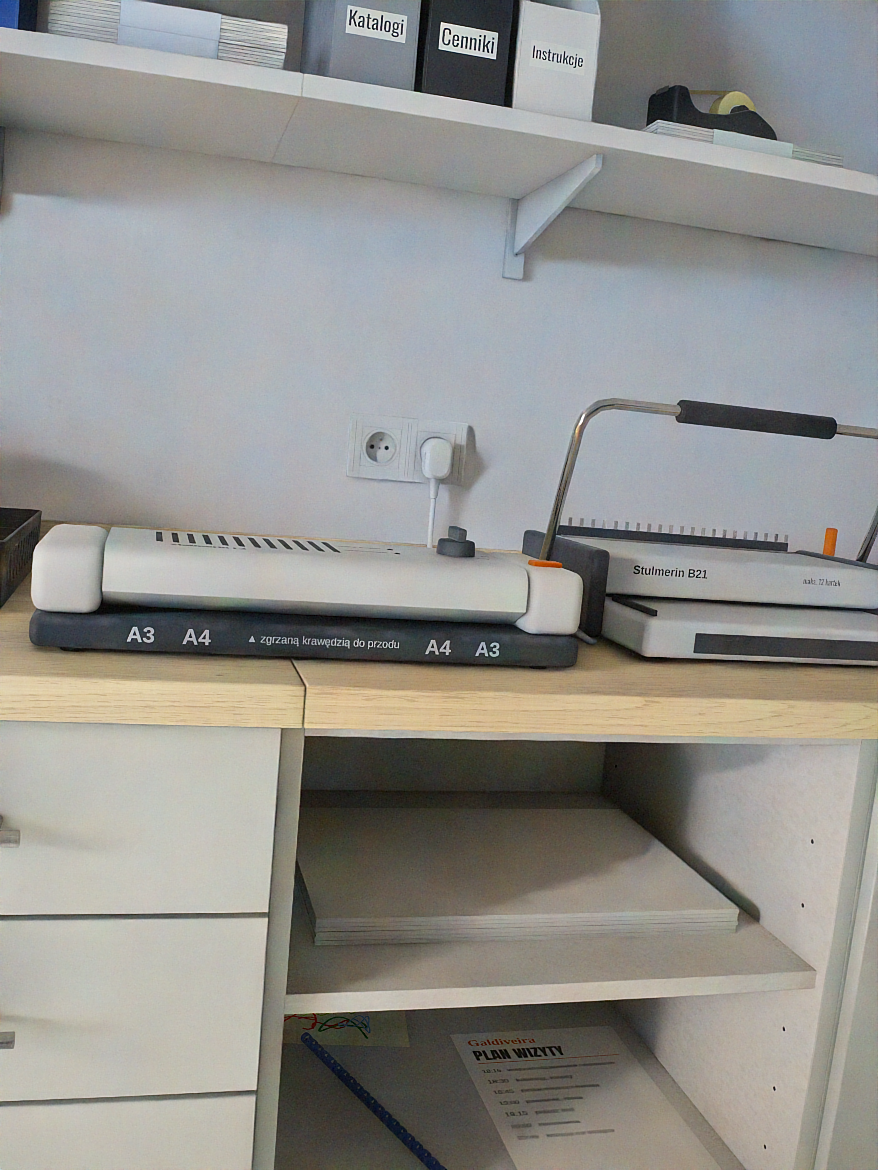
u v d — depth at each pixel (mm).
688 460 1522
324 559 874
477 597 900
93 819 800
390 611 897
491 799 1442
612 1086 1240
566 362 1459
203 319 1340
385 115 1083
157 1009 833
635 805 1411
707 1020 1203
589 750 1506
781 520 1571
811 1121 1025
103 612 849
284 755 849
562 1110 1185
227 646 856
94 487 1337
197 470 1364
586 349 1463
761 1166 1082
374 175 1338
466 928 1015
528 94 1110
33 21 1171
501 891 1076
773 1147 1064
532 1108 1184
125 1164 845
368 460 1403
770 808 1110
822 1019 1010
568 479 1134
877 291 1556
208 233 1326
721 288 1498
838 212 1301
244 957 844
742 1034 1133
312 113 1097
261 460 1382
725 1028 1166
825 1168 1014
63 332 1303
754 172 1166
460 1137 1123
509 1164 1086
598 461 1491
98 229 1295
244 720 791
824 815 1022
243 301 1348
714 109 1262
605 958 1007
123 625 835
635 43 1419
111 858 808
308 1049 1263
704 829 1237
